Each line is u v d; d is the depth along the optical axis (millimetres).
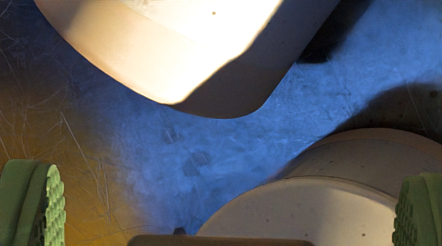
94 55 423
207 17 412
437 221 237
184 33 414
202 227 430
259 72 438
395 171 437
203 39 416
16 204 240
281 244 186
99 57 422
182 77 424
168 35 415
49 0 428
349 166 433
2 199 242
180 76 424
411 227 244
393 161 449
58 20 426
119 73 423
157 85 425
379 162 443
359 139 478
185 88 427
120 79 426
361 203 404
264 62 435
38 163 258
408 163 452
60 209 266
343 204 406
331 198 407
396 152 461
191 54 419
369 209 403
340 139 486
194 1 409
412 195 248
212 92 432
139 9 412
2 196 243
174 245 186
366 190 405
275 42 430
